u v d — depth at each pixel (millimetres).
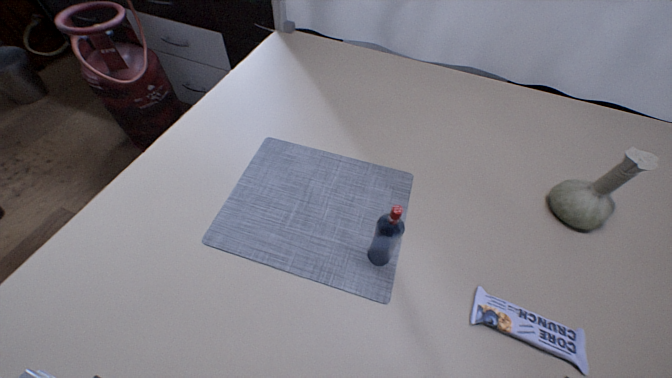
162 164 603
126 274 469
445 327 436
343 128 679
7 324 423
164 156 615
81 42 1224
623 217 557
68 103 1802
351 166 611
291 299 454
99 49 1131
